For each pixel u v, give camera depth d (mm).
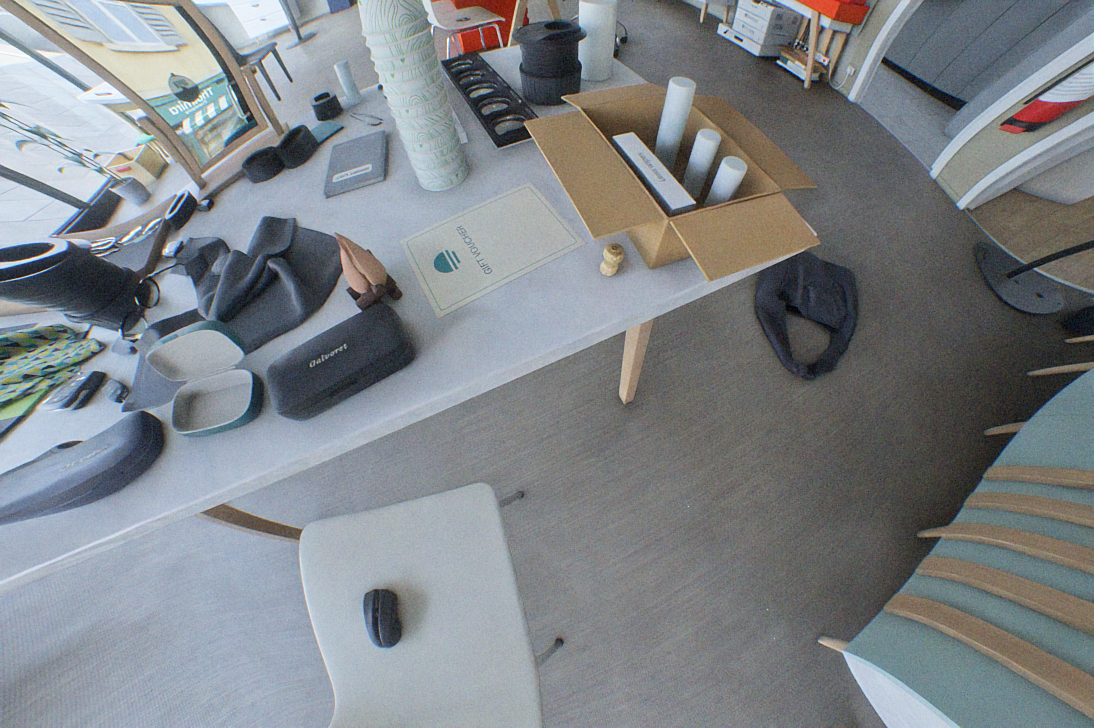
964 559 535
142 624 732
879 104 2248
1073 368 997
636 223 341
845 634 746
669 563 903
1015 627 419
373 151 527
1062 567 463
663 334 1221
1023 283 1343
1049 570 463
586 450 1049
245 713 645
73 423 322
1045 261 1232
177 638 715
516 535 944
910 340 1199
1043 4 2093
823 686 673
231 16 3361
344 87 588
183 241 465
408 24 286
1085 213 1660
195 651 702
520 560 914
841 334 1192
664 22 2656
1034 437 712
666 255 402
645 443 1056
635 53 2264
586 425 1083
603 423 1085
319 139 566
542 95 571
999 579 460
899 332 1216
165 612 743
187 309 409
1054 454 643
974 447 964
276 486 986
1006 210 1699
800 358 1173
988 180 1425
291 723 637
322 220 471
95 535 262
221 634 726
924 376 1125
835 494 960
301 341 381
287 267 397
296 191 507
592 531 947
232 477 307
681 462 1028
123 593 767
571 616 847
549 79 541
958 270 1391
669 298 403
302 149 524
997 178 1390
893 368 1146
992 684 383
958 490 898
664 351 1192
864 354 1175
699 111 440
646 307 397
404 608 499
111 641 720
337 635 463
